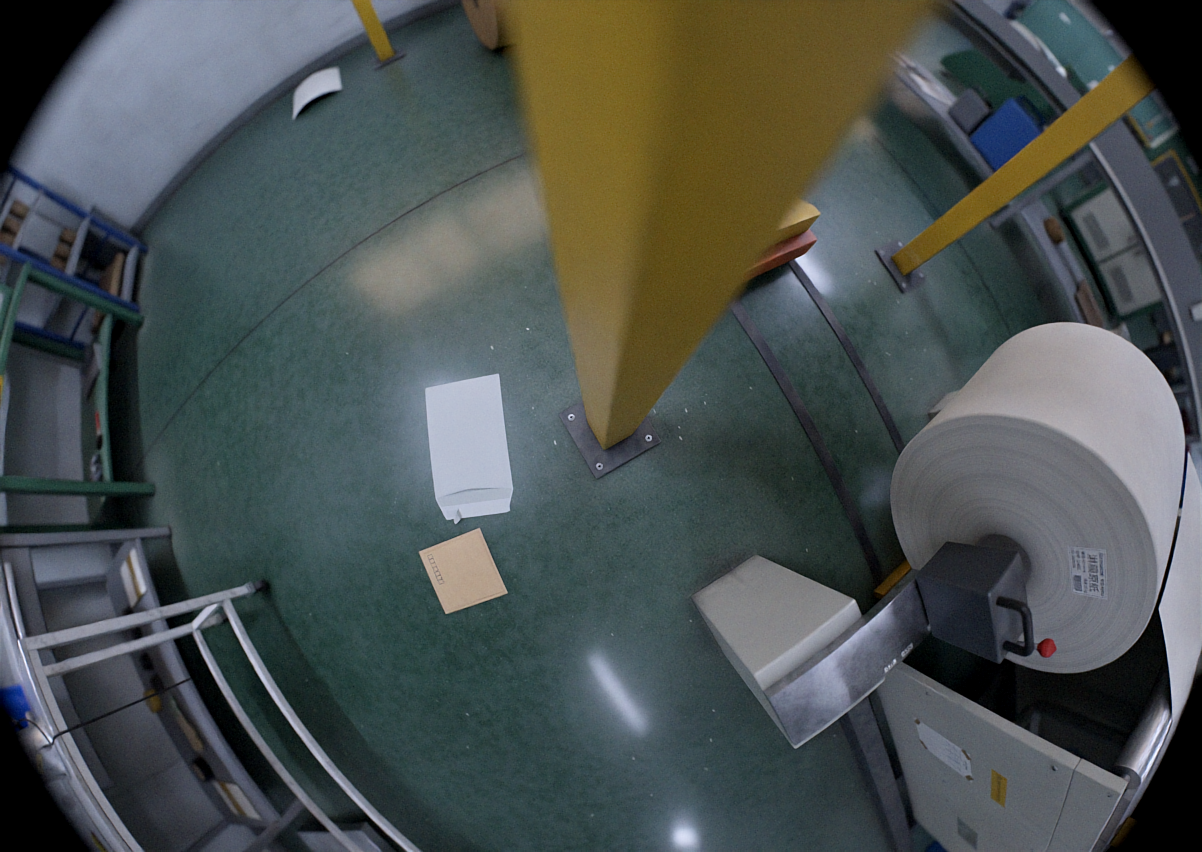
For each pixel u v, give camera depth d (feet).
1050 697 1.764
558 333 3.255
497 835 2.641
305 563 2.974
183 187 3.648
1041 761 0.596
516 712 2.864
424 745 2.782
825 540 3.079
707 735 2.852
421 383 3.191
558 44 0.203
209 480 3.033
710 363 3.245
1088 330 0.964
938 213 3.608
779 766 2.792
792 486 3.132
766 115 0.211
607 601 3.005
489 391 3.185
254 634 2.845
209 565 2.912
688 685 2.918
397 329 3.249
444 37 3.937
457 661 2.913
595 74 0.200
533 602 2.994
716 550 3.063
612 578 3.028
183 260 3.404
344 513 3.044
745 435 3.177
